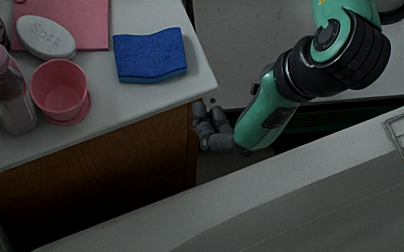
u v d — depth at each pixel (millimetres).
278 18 2122
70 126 1508
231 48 2098
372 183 1912
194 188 1733
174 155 1812
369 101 2094
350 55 1155
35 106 1517
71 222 1941
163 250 1700
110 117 1515
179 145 1772
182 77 1538
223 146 1352
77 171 1685
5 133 1502
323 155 1758
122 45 1522
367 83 1182
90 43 1541
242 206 1726
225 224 1738
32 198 1721
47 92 1518
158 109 1524
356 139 1769
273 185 1738
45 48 1509
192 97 1534
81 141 1519
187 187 2037
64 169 1651
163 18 1568
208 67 1545
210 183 1736
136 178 1848
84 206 1880
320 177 1749
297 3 2134
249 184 1737
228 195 1730
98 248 1695
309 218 1956
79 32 1546
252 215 1768
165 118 1619
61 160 1607
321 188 1799
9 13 1563
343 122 2214
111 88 1529
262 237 1935
